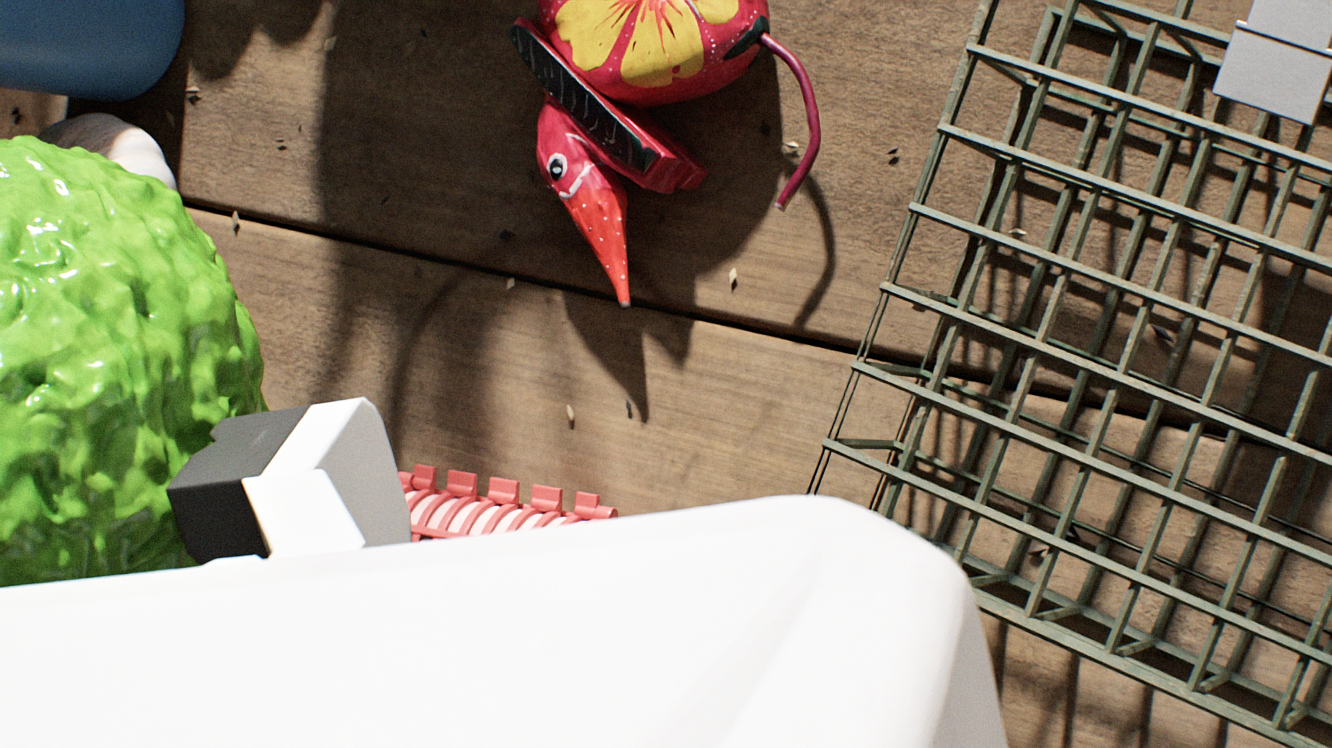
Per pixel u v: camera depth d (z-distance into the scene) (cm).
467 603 11.7
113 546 17.4
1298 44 37.7
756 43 47.0
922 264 46.4
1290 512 41.7
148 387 17.4
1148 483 38.9
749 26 46.5
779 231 48.3
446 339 52.8
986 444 45.4
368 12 54.7
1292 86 37.7
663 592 11.2
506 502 49.3
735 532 11.6
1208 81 43.4
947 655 10.2
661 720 9.9
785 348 48.0
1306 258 37.7
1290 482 42.0
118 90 56.9
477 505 49.2
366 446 17.7
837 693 9.4
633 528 12.2
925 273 46.4
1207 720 42.5
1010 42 45.7
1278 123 42.6
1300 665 37.3
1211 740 42.4
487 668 10.9
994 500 45.2
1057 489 44.5
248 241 56.3
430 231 53.2
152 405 17.5
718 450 48.7
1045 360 44.9
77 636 12.4
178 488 16.8
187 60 57.9
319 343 54.8
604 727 10.1
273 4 56.4
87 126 55.3
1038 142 45.2
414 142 53.7
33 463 16.8
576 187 48.3
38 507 16.8
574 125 48.5
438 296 53.0
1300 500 41.6
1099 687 43.8
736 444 48.5
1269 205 42.6
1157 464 43.5
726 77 47.7
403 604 11.8
